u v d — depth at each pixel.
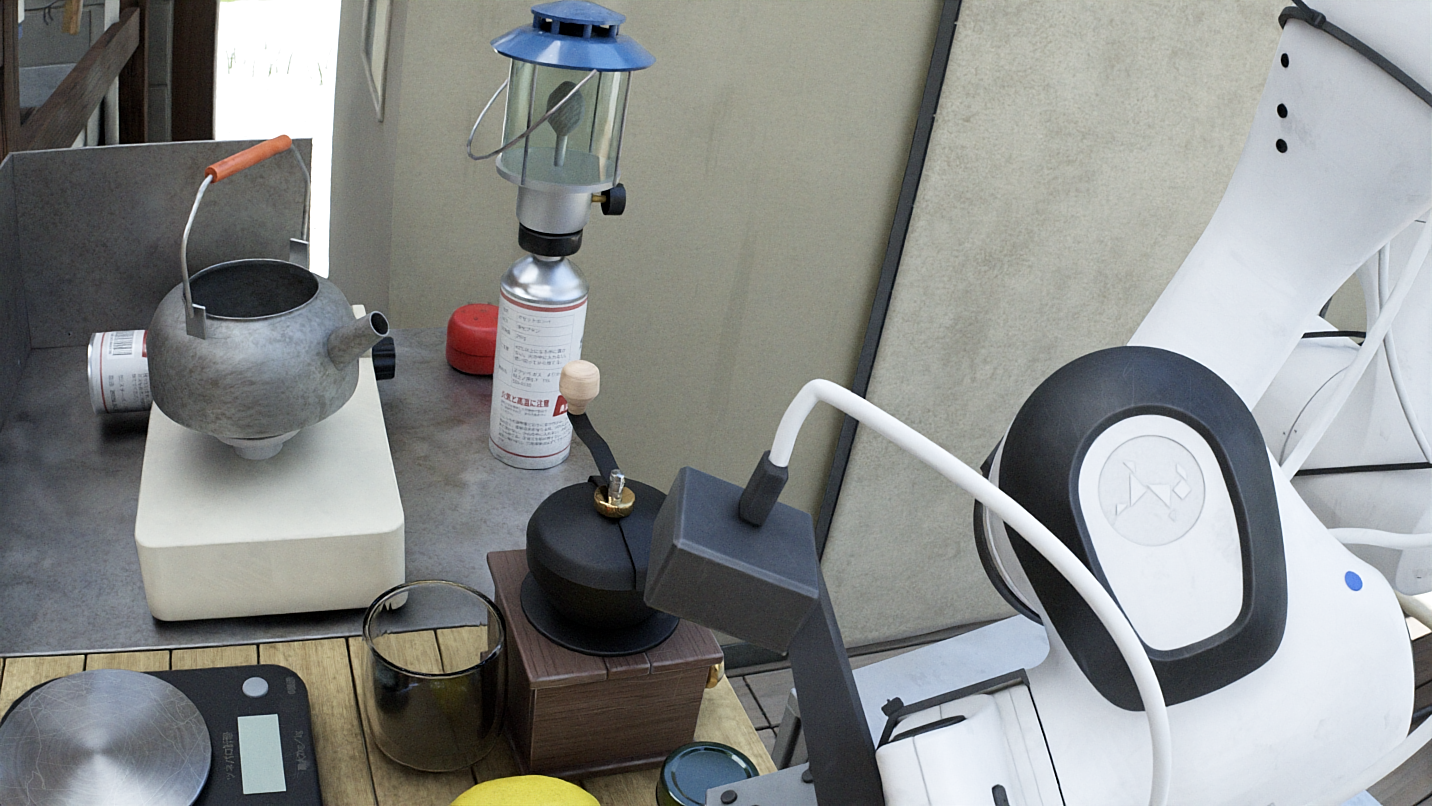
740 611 0.277
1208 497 0.288
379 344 0.872
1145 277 1.628
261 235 0.918
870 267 1.435
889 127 1.328
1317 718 0.281
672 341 1.382
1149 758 0.295
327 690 0.609
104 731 0.500
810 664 0.294
